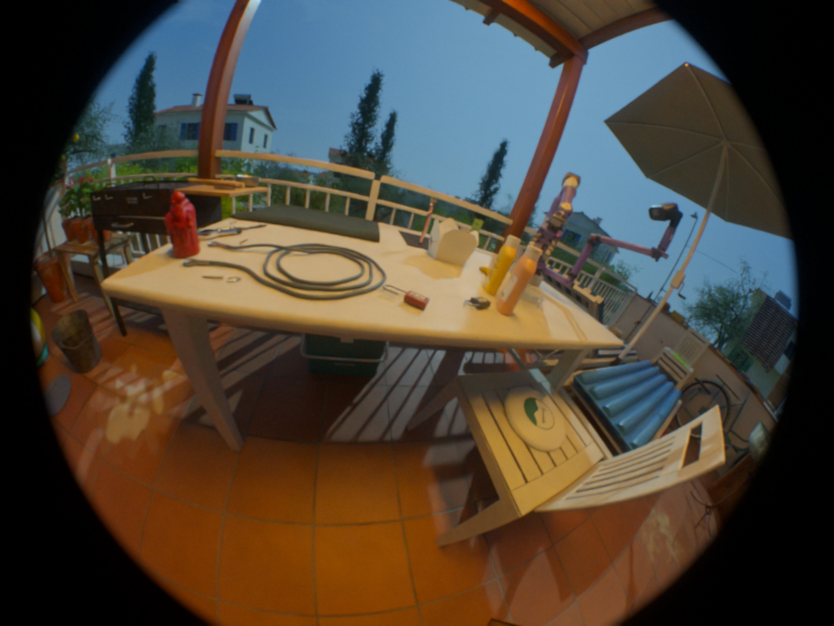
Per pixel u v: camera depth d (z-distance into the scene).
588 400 0.825
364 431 0.768
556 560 0.381
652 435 0.554
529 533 0.495
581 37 0.540
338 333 0.269
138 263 0.198
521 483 0.351
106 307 0.579
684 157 0.752
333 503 0.502
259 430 0.616
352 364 0.947
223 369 0.753
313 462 0.599
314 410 0.776
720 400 0.803
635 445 0.515
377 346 0.909
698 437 0.838
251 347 0.920
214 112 0.565
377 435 0.769
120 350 0.499
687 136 0.570
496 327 0.371
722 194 0.610
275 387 0.796
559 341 0.406
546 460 0.409
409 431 0.824
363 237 0.616
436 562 0.398
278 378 0.839
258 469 0.501
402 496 0.583
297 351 1.011
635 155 1.124
